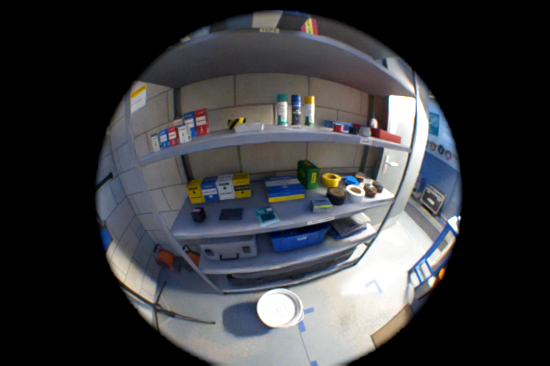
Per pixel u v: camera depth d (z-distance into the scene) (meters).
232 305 0.842
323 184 0.844
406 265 0.942
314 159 0.925
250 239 0.714
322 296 0.917
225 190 0.684
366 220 0.874
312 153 0.898
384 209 1.210
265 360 0.408
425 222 1.428
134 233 0.724
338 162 0.977
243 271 0.706
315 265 0.962
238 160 0.823
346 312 0.734
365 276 1.006
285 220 0.575
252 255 0.778
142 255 0.754
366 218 0.897
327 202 0.613
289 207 0.651
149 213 0.841
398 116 0.645
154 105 0.461
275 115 0.719
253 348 0.506
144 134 0.532
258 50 0.283
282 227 0.557
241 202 0.688
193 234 0.487
